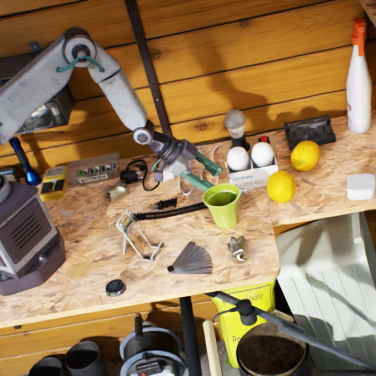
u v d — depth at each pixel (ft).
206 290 4.423
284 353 6.850
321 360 7.214
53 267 4.817
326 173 5.151
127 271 4.695
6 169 5.865
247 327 7.129
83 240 5.099
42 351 8.005
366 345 6.834
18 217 4.433
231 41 5.267
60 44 3.984
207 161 4.958
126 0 4.950
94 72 4.166
